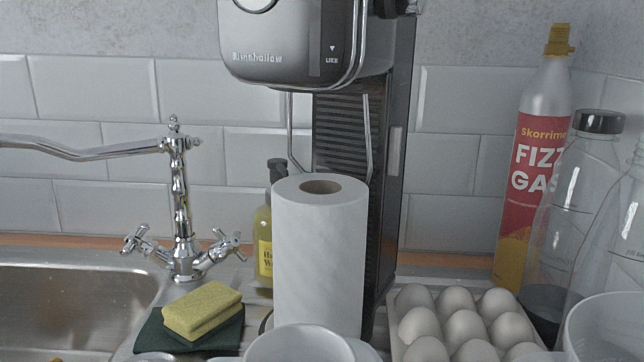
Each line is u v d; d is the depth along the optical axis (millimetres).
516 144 575
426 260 722
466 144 684
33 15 671
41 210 773
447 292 520
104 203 760
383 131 498
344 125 516
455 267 699
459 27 636
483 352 421
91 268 690
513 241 601
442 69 650
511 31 633
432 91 661
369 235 546
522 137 563
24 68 692
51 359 702
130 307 702
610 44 552
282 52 361
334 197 427
